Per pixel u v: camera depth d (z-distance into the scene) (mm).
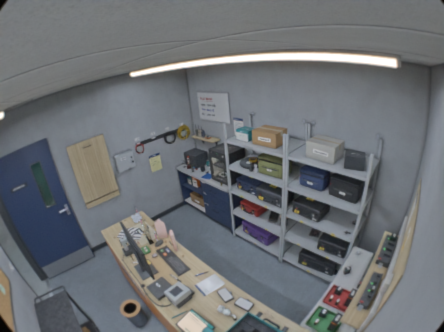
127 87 3250
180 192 4464
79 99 2772
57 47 208
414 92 1582
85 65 524
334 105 2294
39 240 2532
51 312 1425
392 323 442
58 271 2791
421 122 1620
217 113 3689
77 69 562
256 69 2864
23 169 2256
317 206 2444
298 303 2341
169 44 506
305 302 2333
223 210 3633
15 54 150
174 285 1636
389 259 1322
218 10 220
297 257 2899
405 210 1985
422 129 1632
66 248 2877
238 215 3330
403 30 229
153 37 350
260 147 2644
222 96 3473
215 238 3622
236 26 347
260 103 3028
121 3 137
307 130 2617
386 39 379
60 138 2700
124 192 3630
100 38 246
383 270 1309
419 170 1722
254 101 3088
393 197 2072
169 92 3788
